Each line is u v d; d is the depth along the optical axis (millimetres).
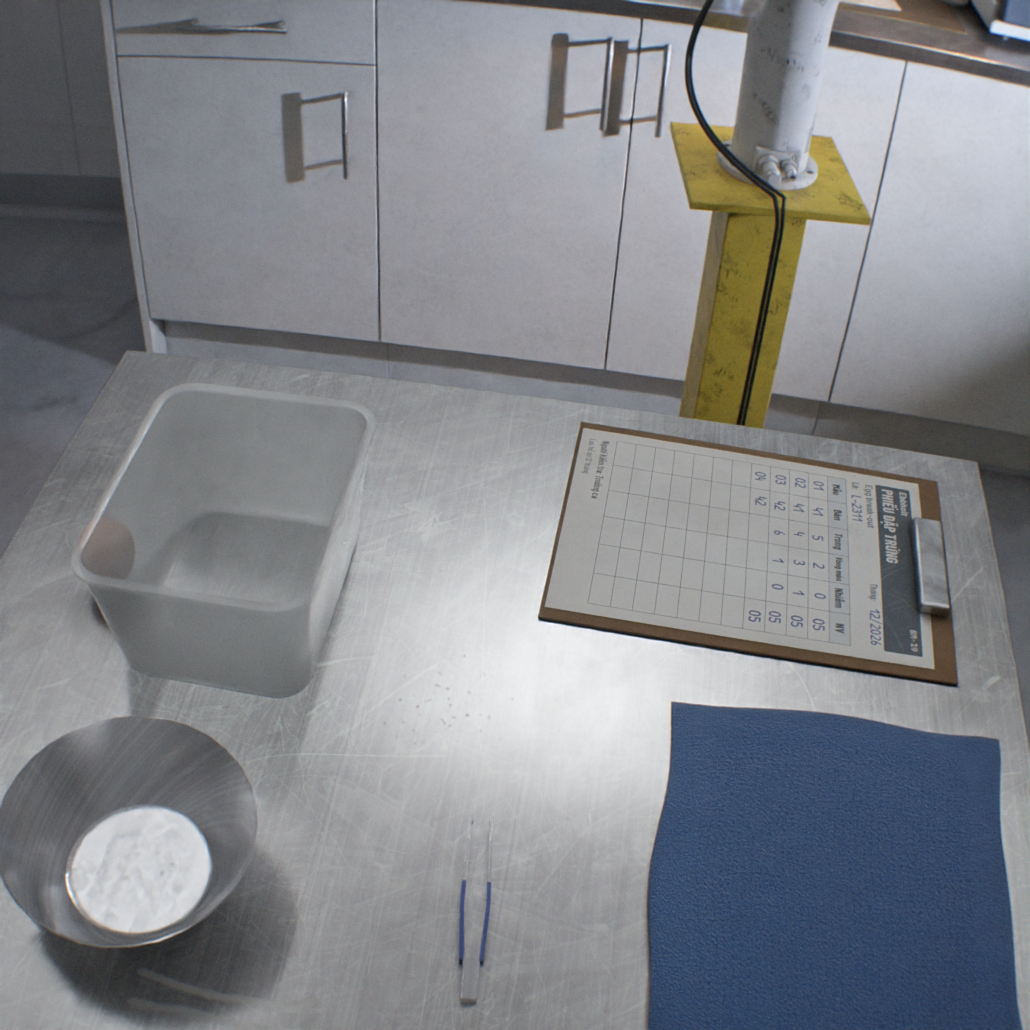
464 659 859
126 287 2774
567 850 749
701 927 705
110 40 1993
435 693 836
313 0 1899
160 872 718
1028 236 1966
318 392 1072
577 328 2277
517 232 2156
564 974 686
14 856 675
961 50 1748
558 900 723
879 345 2183
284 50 1971
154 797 752
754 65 1300
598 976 685
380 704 827
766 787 782
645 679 851
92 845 728
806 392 2286
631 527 956
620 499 979
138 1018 649
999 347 2133
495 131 2024
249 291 2335
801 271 2109
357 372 2515
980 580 932
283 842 745
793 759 799
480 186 2103
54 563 910
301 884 723
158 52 2000
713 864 739
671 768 790
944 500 1000
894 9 1857
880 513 979
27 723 799
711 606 898
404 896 721
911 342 2165
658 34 1852
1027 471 2392
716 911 714
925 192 1953
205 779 738
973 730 822
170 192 2202
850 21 1792
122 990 662
